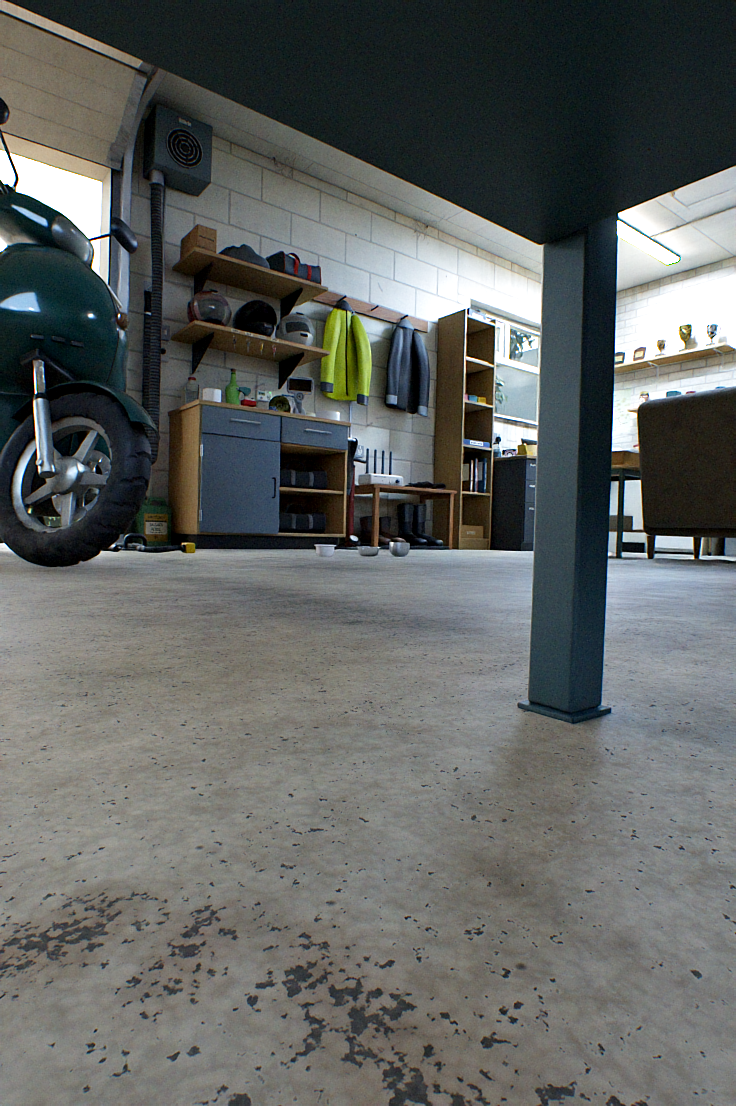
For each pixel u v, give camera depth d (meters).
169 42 0.232
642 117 0.267
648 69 0.238
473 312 4.813
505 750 0.326
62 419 1.599
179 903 0.184
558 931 0.175
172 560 2.131
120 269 3.425
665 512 3.506
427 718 0.380
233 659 0.538
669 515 3.488
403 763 0.304
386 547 4.245
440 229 4.908
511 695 0.440
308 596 1.074
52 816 0.236
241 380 3.962
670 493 3.463
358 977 0.155
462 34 0.225
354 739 0.338
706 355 5.340
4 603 0.866
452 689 0.453
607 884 0.200
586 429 0.375
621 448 6.018
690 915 0.183
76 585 1.156
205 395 3.454
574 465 0.378
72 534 1.463
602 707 0.398
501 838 0.230
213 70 0.246
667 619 0.881
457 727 0.364
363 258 4.491
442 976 0.156
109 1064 0.126
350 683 0.464
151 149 3.400
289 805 0.254
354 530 4.553
